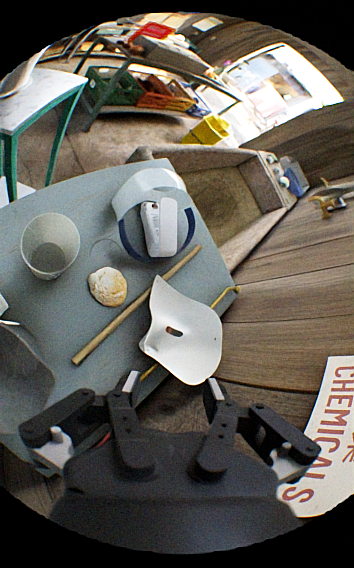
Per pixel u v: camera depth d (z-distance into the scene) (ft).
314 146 6.381
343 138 5.018
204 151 2.449
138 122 4.815
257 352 0.996
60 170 3.265
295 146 7.050
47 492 0.371
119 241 1.070
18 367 0.622
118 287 0.979
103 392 0.870
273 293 1.487
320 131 5.638
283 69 10.097
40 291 0.763
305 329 0.922
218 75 4.013
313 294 1.155
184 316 1.209
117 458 0.166
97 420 0.294
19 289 0.693
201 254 1.470
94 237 0.976
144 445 0.178
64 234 0.869
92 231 0.972
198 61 2.338
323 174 6.932
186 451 0.200
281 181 4.237
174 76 6.987
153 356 1.000
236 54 4.749
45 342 0.740
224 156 3.099
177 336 1.227
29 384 0.636
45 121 2.877
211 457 0.164
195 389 0.979
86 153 3.682
